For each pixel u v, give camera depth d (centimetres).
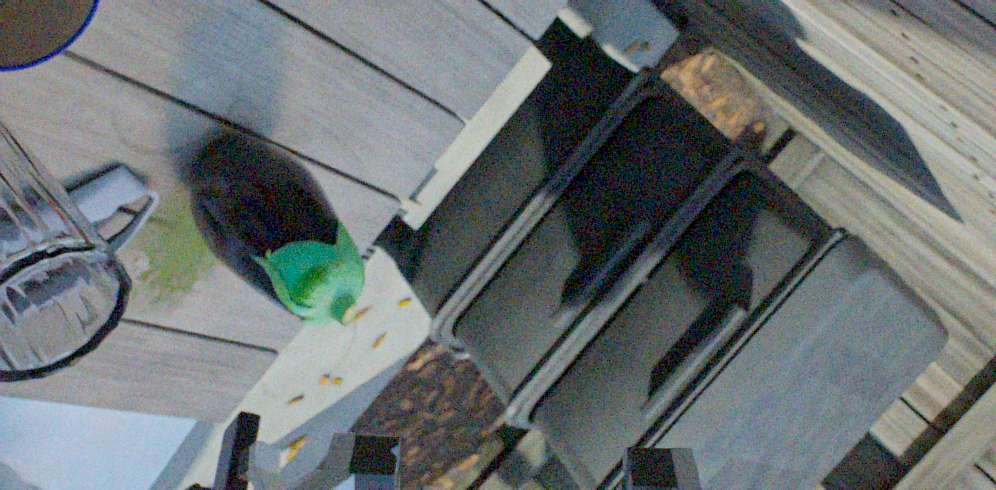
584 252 145.1
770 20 147.7
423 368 252.7
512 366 146.3
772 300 132.2
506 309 148.7
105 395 97.4
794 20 132.7
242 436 69.0
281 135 90.9
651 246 139.9
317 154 95.0
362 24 88.8
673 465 26.5
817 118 214.1
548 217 148.9
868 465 260.2
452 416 277.6
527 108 153.4
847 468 262.1
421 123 100.9
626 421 138.4
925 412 257.1
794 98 213.4
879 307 141.2
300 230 81.2
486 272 150.3
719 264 137.3
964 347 256.0
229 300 99.7
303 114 91.0
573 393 142.7
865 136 181.0
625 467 27.0
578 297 141.3
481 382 275.9
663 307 139.5
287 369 220.2
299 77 88.1
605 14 212.1
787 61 172.8
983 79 88.4
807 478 175.2
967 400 253.8
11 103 73.6
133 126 81.0
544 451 290.8
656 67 235.8
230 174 82.8
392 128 98.9
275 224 81.2
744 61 222.4
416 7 91.3
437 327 151.7
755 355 131.8
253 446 67.6
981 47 80.0
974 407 249.0
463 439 289.5
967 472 251.1
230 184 82.4
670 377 134.3
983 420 247.8
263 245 81.1
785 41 156.3
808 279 130.4
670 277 140.0
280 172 83.0
